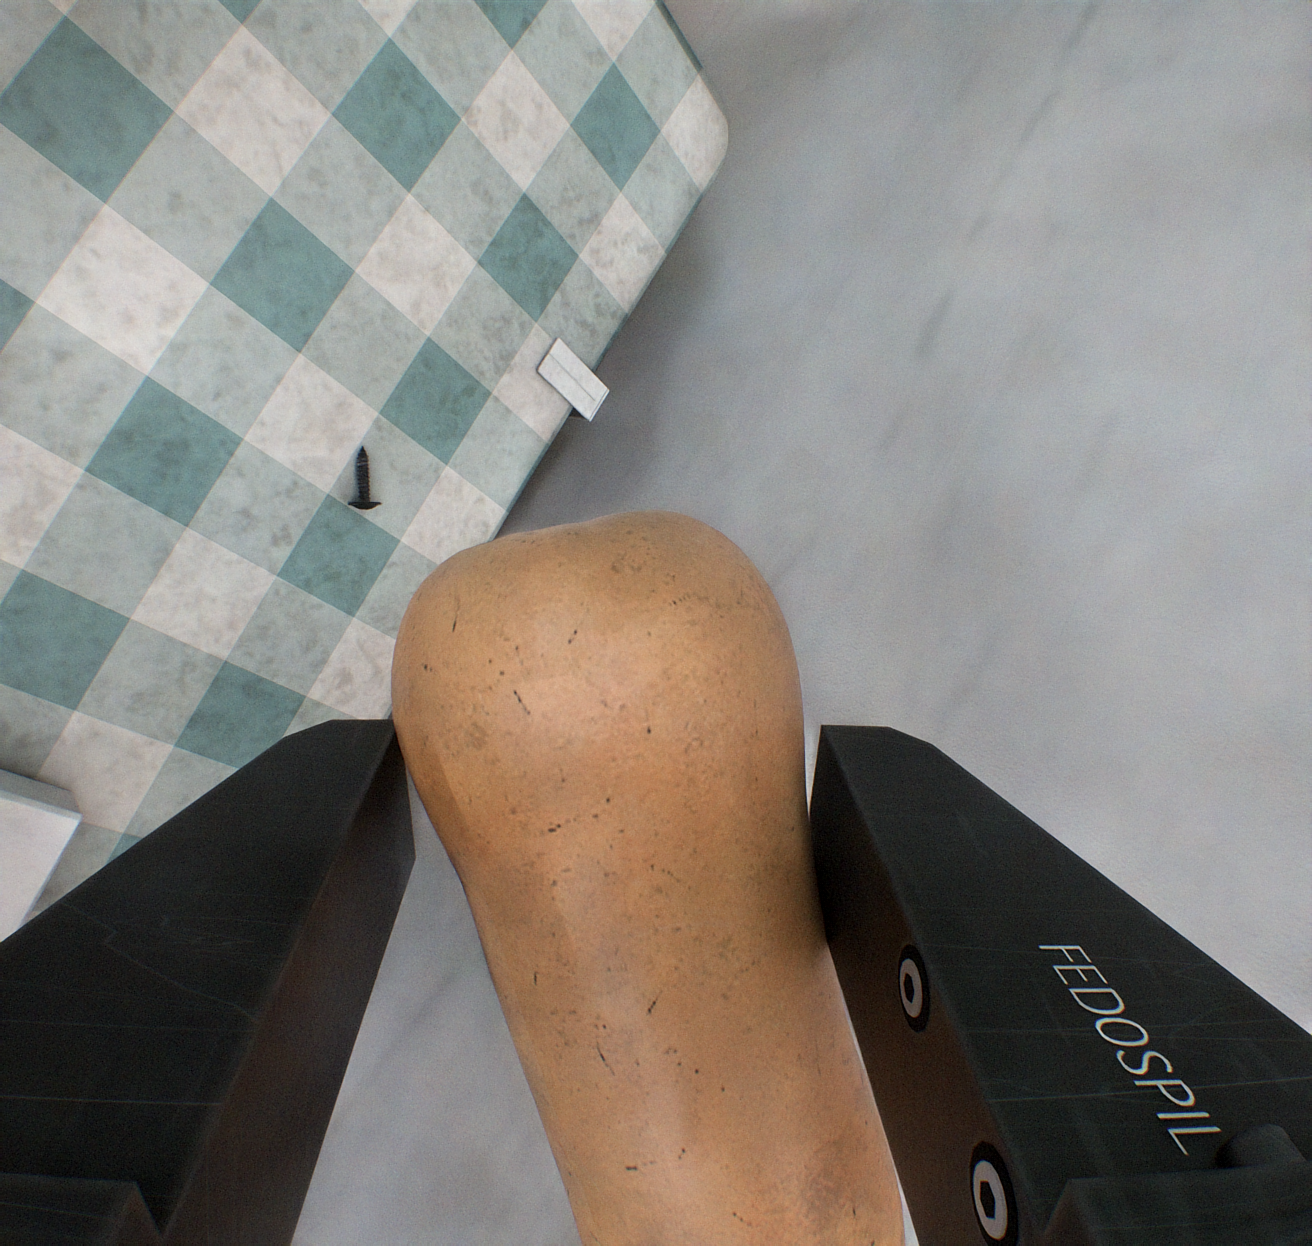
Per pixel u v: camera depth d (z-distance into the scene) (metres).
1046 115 0.334
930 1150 0.073
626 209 0.315
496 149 0.273
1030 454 0.271
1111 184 0.299
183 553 0.242
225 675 0.260
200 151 0.214
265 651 0.268
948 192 0.347
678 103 0.317
